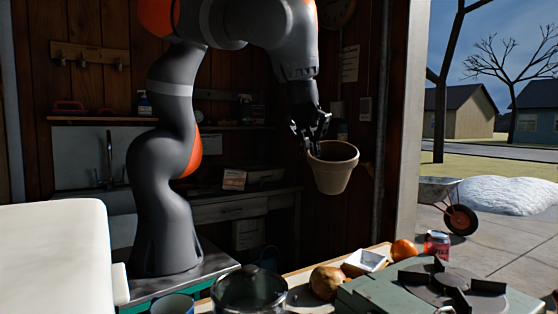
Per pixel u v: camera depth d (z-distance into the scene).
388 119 1.356
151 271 0.870
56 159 1.582
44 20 1.500
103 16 1.634
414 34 1.284
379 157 1.333
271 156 2.307
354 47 1.512
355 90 1.523
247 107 2.009
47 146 1.560
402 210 1.351
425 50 1.340
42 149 1.550
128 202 1.691
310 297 0.706
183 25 0.715
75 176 1.636
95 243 0.255
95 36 1.624
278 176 1.907
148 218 0.878
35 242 0.252
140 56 1.756
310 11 0.577
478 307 0.548
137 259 0.881
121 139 1.743
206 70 1.982
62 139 1.587
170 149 0.872
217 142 2.074
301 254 2.008
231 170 1.606
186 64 0.845
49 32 1.516
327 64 1.700
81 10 1.578
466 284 0.602
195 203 1.450
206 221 1.491
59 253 0.232
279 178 1.914
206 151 2.037
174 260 0.885
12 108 1.458
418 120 1.364
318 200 1.826
